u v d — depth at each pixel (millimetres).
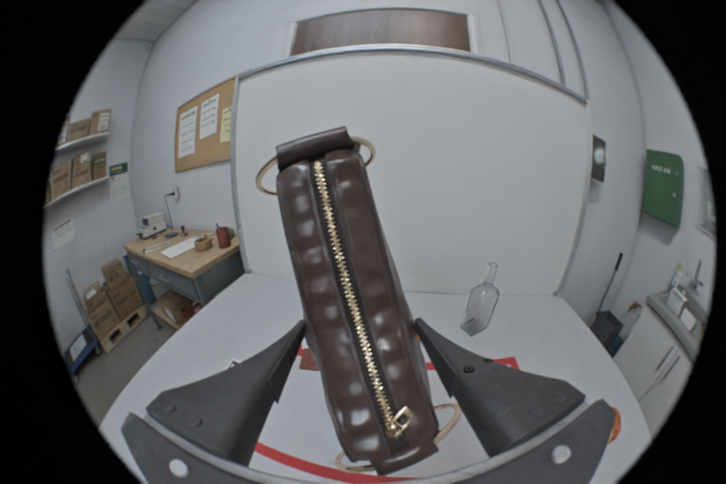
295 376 439
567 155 568
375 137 659
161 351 351
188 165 961
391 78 575
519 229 707
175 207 1116
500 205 688
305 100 627
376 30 629
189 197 1063
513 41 533
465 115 594
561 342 494
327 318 109
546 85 478
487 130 601
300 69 578
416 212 736
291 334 100
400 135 648
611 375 271
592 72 440
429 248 778
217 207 1054
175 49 585
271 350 80
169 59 622
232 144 686
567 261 720
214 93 775
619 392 193
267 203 785
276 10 565
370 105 619
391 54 537
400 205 734
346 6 559
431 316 701
